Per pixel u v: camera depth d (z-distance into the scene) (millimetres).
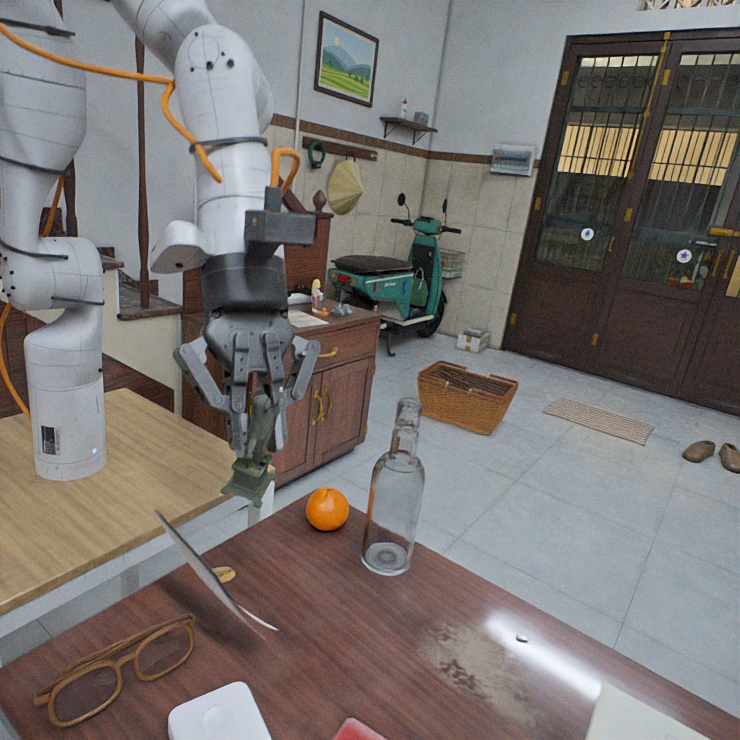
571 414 3366
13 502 683
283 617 555
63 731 421
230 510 781
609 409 3544
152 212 2741
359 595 597
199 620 538
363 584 614
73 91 586
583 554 2019
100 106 2395
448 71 4393
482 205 4442
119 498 717
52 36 551
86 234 2507
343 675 498
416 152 4488
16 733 421
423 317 4241
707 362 3736
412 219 4737
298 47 3189
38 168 590
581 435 3081
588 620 1697
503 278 4457
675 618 1752
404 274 3829
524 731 467
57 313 1632
